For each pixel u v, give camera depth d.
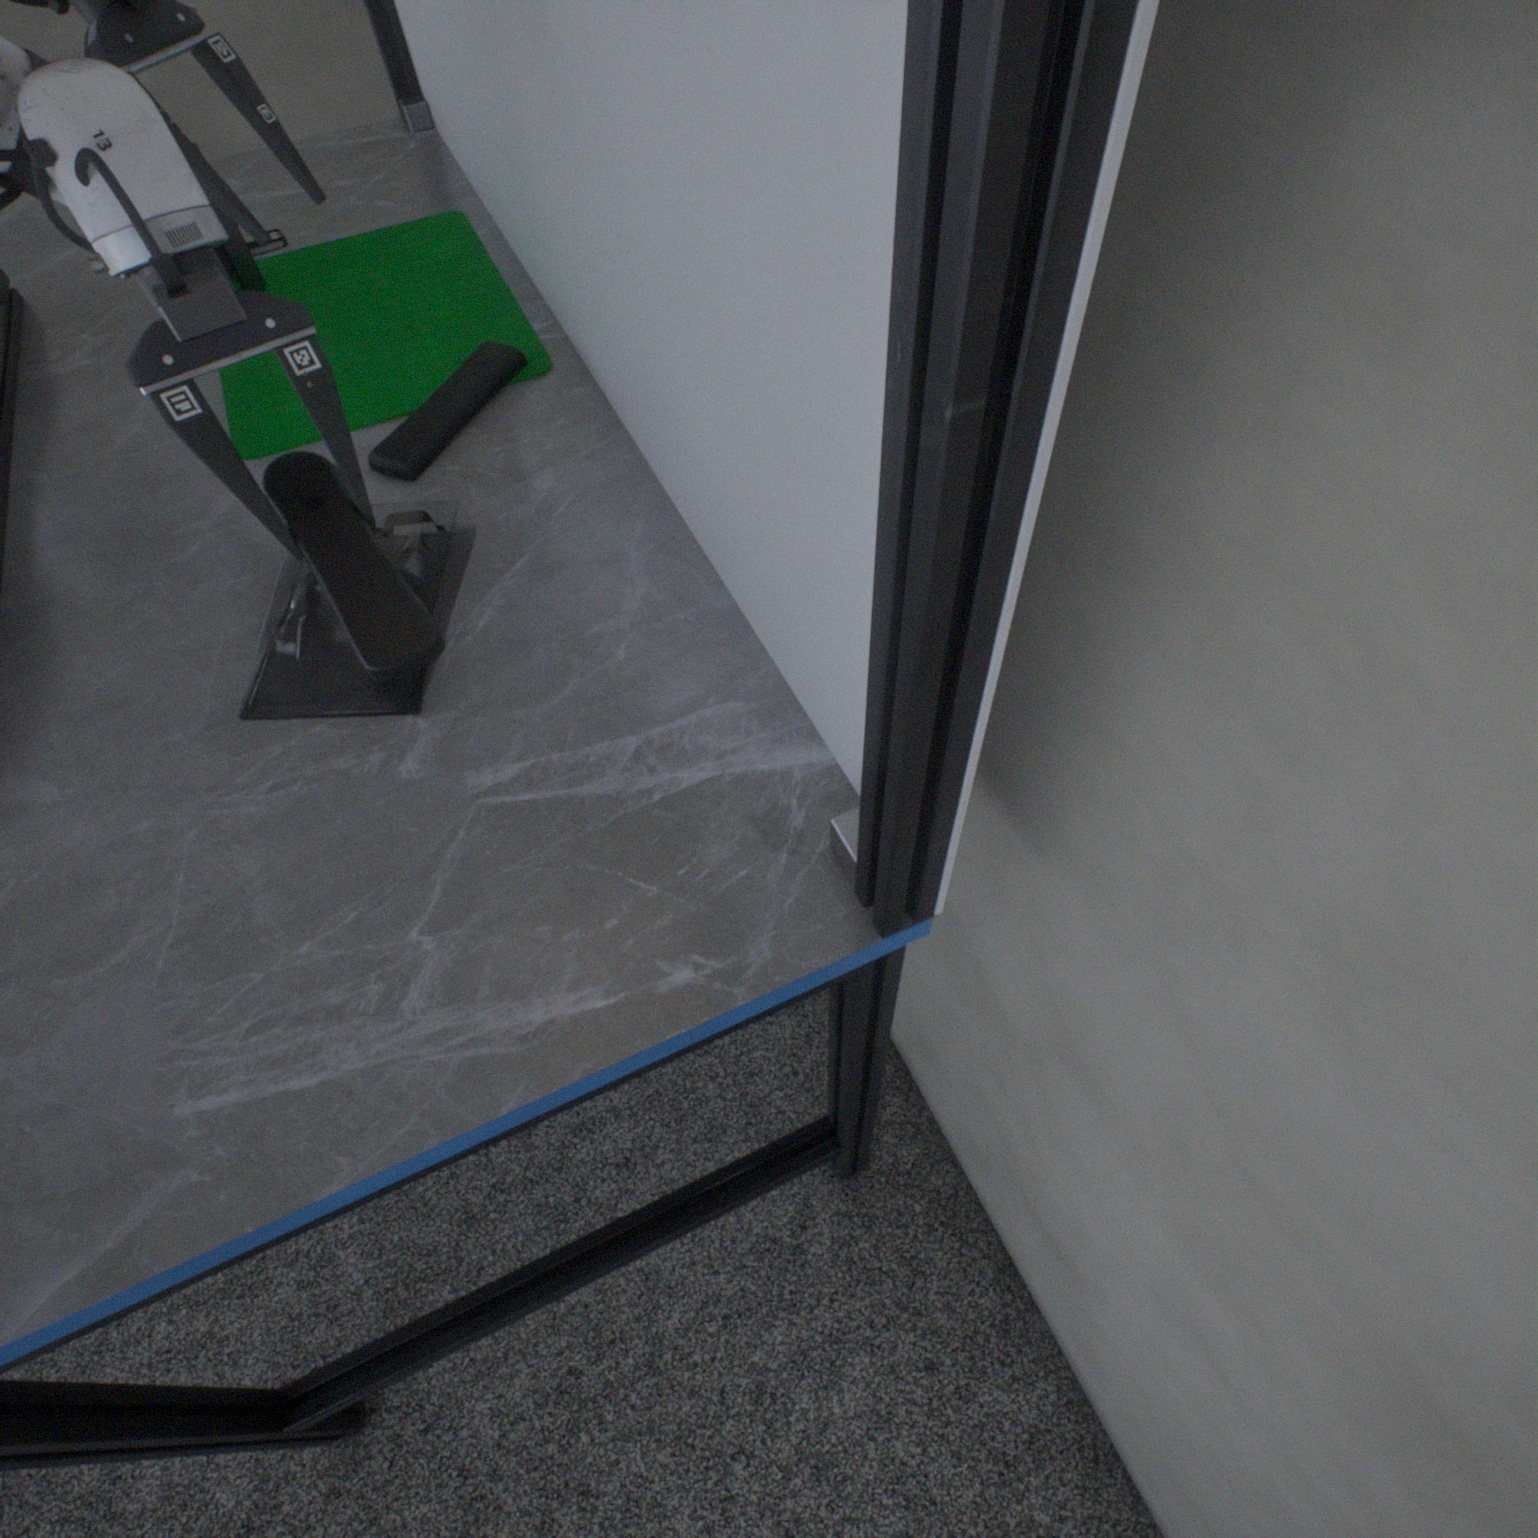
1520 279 0.258
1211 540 0.403
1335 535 0.344
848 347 0.410
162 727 0.734
